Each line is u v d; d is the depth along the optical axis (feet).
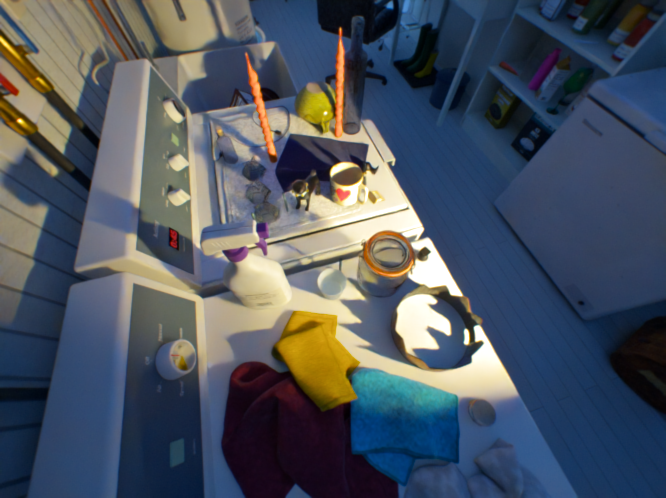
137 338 1.234
